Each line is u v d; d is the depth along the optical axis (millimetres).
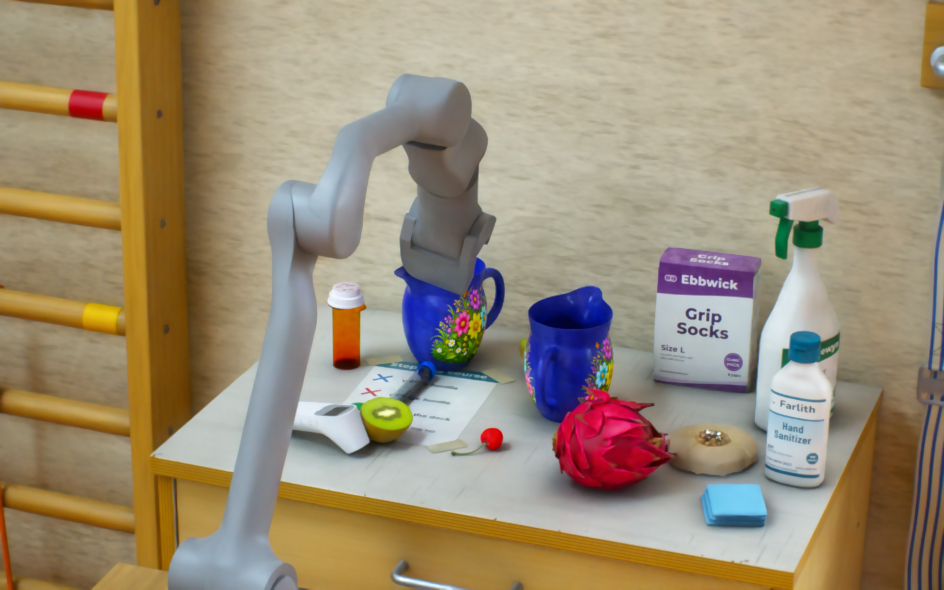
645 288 2753
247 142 2870
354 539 2428
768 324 2514
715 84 2634
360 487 2405
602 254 2757
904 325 2656
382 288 2875
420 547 2403
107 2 2748
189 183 2919
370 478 2425
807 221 2472
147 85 2755
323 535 2439
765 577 2260
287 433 2141
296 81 2817
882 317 2662
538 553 2356
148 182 2795
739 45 2608
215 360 2998
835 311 2680
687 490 2412
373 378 2667
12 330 3095
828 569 2491
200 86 2865
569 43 2678
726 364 2638
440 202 2407
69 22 2898
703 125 2657
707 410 2601
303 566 2462
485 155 2764
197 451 2477
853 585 2704
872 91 2573
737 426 2563
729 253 2700
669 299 2629
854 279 2658
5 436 3162
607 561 2332
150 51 2749
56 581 3220
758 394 2541
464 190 2366
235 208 2908
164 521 2500
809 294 2498
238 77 2842
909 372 2674
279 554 2468
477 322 2666
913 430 2697
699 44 2624
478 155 2372
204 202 2921
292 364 2135
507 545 2365
